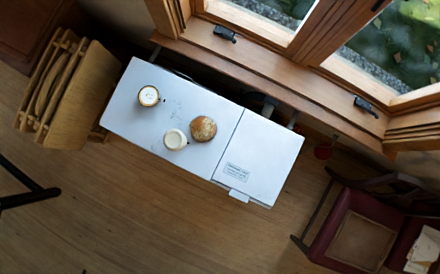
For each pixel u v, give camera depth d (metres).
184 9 1.124
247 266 1.781
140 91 1.131
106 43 1.804
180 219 1.804
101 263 1.773
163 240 1.792
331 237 1.349
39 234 1.781
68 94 1.131
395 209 1.371
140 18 1.224
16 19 0.953
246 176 1.172
